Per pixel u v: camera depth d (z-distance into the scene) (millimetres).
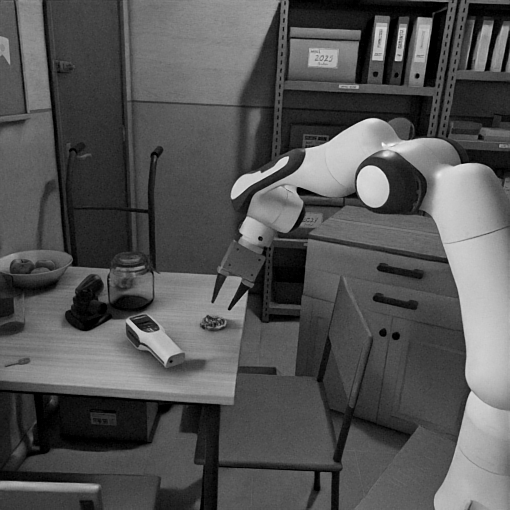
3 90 1505
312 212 2717
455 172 721
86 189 2275
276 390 1498
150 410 1914
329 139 2791
